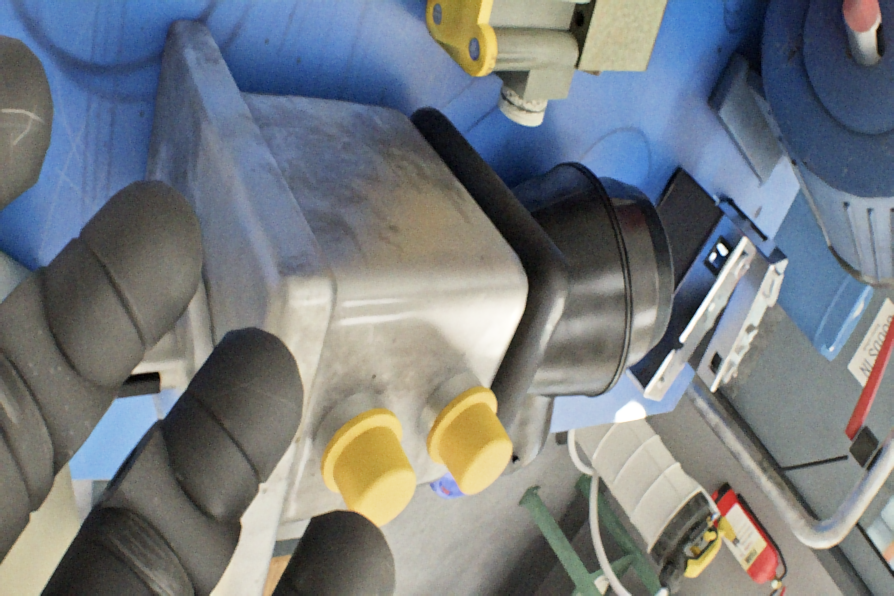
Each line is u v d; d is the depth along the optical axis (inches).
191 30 7.82
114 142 8.39
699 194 17.56
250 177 6.02
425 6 10.47
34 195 7.90
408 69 10.98
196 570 3.67
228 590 6.99
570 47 10.46
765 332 105.18
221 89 7.00
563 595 126.92
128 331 3.32
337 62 10.07
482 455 7.79
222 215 6.15
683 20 14.71
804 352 99.70
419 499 86.85
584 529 124.50
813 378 98.21
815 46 13.49
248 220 5.70
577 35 10.57
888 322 88.56
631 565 116.35
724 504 97.97
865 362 91.30
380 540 4.32
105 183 8.61
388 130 9.41
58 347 3.06
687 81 16.19
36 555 5.47
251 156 6.28
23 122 2.33
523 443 13.61
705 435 107.60
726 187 20.98
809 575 91.27
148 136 8.71
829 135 13.39
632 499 90.95
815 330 83.40
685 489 88.24
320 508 8.08
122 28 7.61
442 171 9.21
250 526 6.51
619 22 10.65
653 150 16.93
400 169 8.69
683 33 14.99
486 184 9.58
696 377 31.84
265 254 5.45
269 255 5.43
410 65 10.96
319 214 7.11
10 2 6.35
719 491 99.03
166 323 3.59
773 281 20.21
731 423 30.36
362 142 8.79
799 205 85.92
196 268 3.69
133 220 3.36
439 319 7.49
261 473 4.15
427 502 88.70
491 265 8.05
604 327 12.07
